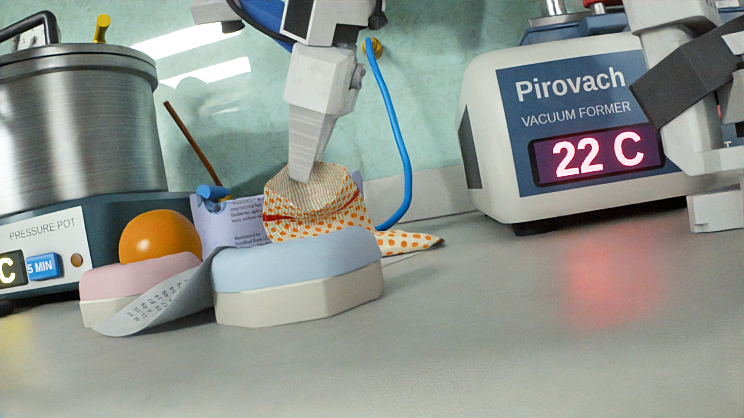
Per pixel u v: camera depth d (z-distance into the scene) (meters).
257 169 0.747
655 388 0.092
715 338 0.092
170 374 0.145
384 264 0.297
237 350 0.160
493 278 0.196
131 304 0.243
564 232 0.288
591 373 0.099
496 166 0.295
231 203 0.414
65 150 0.444
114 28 0.785
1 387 0.158
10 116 0.433
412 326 0.149
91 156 0.455
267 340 0.166
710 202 0.184
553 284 0.164
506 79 0.282
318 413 0.115
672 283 0.129
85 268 0.392
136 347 0.190
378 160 0.703
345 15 0.336
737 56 0.160
